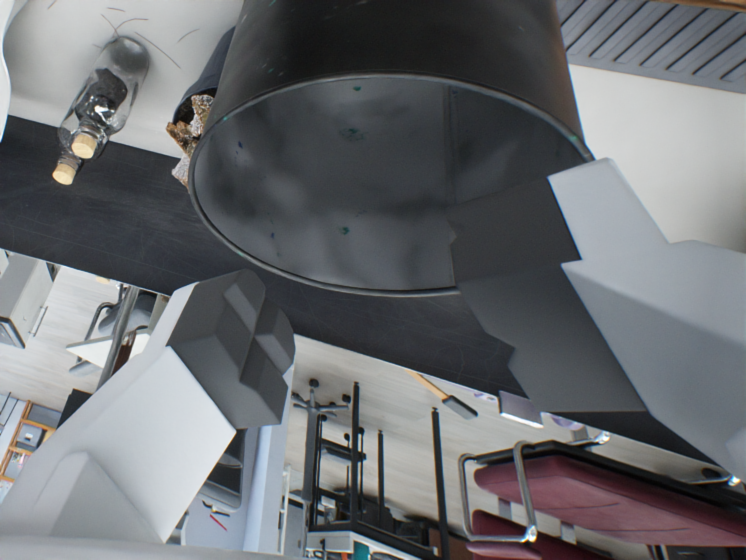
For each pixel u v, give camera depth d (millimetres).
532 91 108
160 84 403
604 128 333
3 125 389
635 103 315
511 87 106
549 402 53
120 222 433
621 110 320
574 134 107
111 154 475
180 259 415
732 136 317
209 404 75
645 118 321
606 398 51
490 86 103
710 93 300
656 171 349
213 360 71
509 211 54
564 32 287
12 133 485
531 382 53
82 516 58
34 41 406
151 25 359
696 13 268
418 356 379
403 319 394
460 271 51
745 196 348
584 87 314
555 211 51
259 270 412
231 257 418
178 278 405
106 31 376
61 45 400
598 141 341
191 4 337
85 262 410
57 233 424
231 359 70
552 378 52
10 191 447
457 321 396
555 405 53
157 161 473
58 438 69
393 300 403
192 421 74
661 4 268
